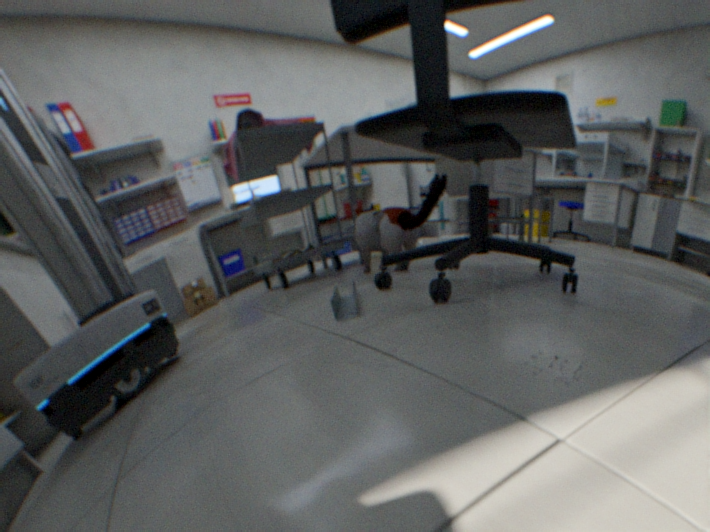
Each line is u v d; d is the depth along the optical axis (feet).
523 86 4.556
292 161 2.392
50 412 0.896
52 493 0.815
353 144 2.373
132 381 1.403
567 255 1.747
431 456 0.773
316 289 2.756
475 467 0.748
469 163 3.860
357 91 3.400
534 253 1.825
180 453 0.859
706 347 1.447
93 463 0.939
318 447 0.811
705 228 5.432
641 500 0.692
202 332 2.585
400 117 0.782
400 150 3.164
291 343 1.447
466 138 1.008
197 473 0.775
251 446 0.837
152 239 3.236
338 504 0.681
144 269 3.329
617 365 1.138
